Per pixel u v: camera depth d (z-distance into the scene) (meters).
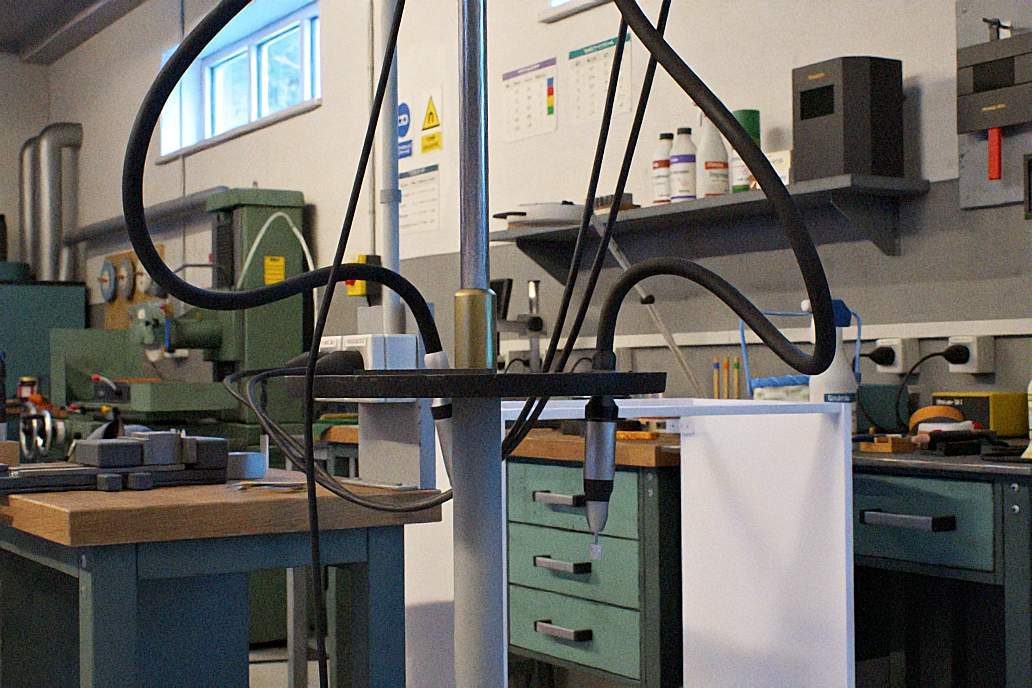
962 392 2.967
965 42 3.096
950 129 3.151
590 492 1.322
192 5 6.976
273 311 5.685
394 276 1.348
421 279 5.106
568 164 4.355
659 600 2.823
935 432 2.360
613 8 4.167
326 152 5.744
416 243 5.135
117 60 7.930
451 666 2.071
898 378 3.276
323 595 5.610
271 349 5.679
